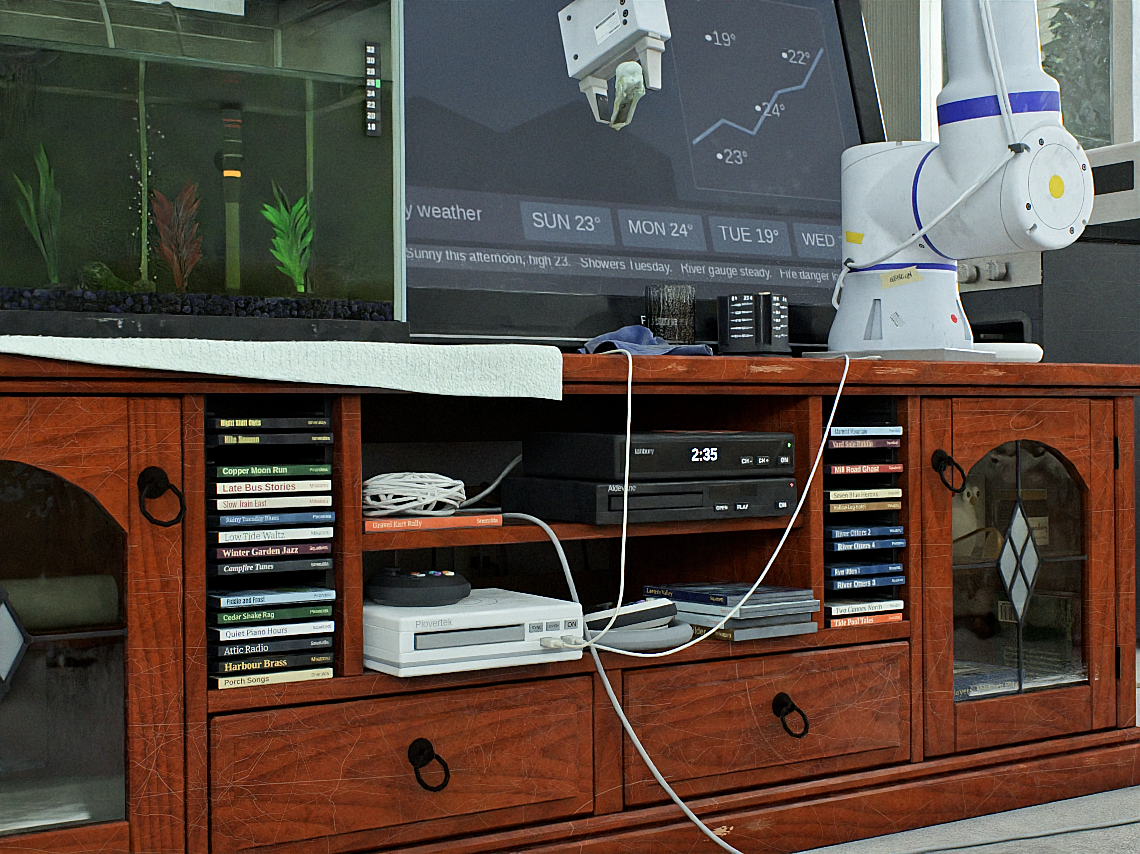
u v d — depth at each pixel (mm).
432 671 1820
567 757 1949
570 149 2379
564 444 2062
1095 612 2479
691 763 2049
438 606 1892
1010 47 2233
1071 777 2418
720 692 2075
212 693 1720
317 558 1798
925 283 2381
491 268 2256
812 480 2175
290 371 1724
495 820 1903
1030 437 2402
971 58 2248
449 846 1864
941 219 2219
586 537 1993
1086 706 2468
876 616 2240
